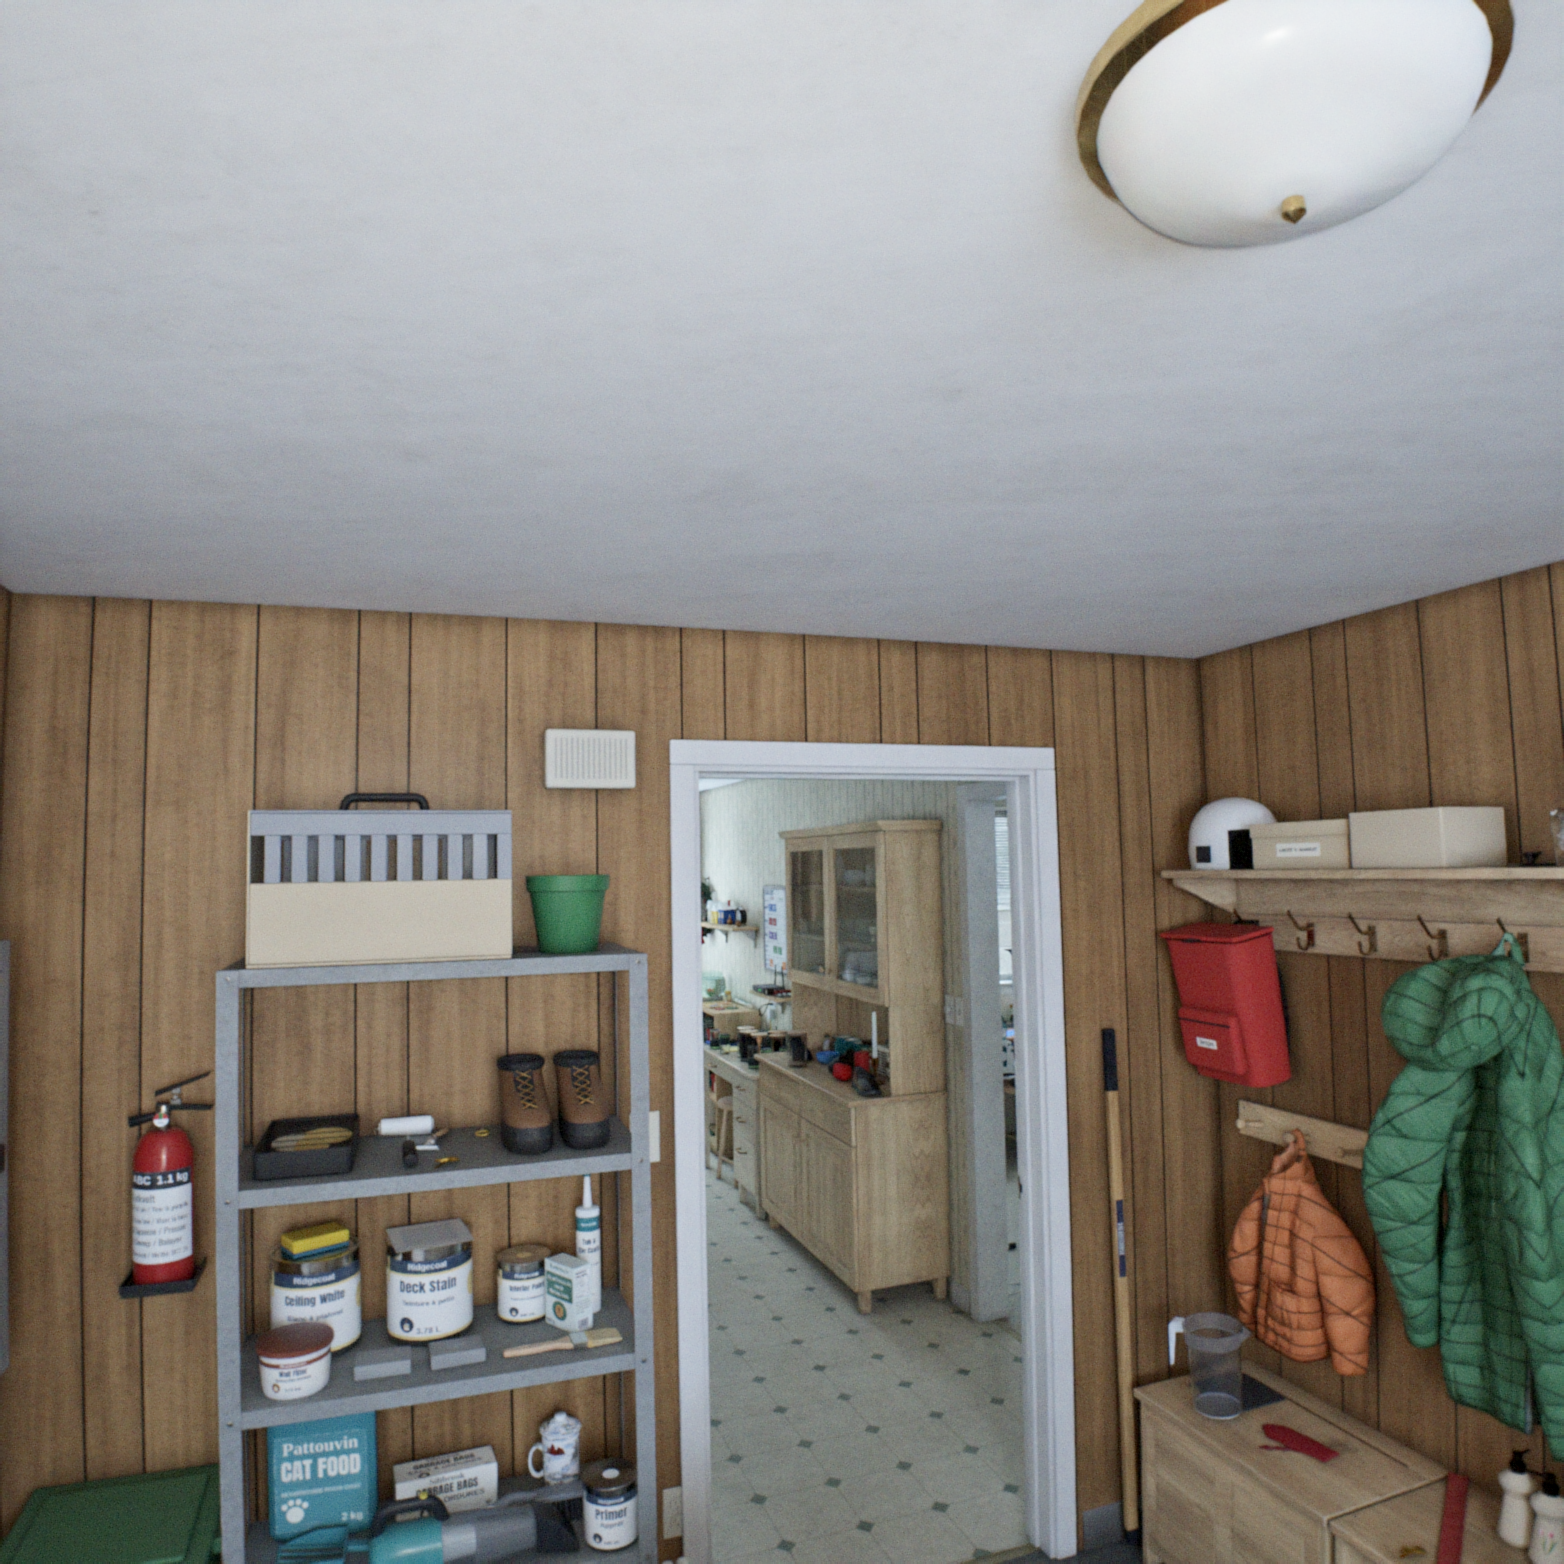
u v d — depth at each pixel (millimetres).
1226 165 724
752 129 798
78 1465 1944
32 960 1994
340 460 1433
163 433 1320
